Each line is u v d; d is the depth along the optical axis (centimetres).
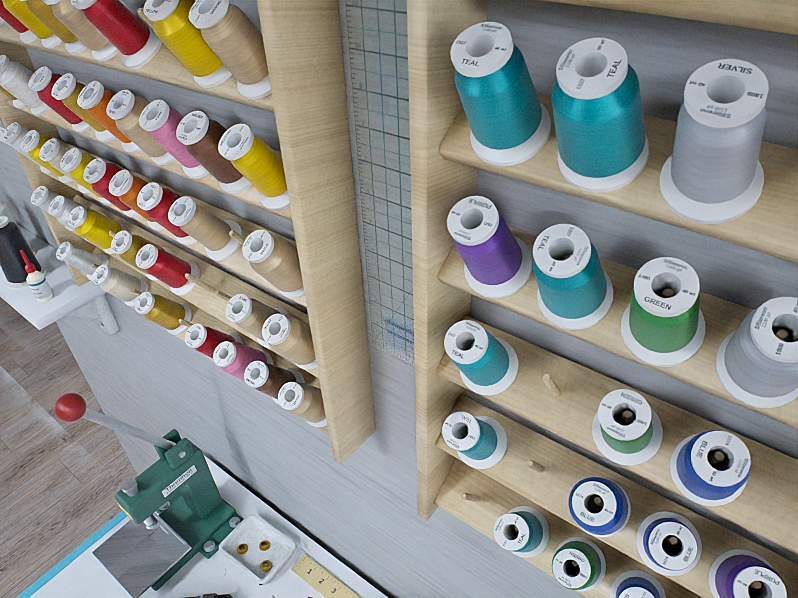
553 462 43.1
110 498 197.2
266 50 33.8
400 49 33.5
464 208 30.1
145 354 100.8
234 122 49.2
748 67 19.4
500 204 36.4
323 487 80.8
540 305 32.8
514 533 48.2
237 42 34.8
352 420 57.1
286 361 64.1
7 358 255.6
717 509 32.1
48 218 77.3
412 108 29.5
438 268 36.4
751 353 23.6
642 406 29.9
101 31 43.1
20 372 248.2
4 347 261.6
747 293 29.5
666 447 34.3
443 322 40.0
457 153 30.5
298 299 48.8
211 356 64.5
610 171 25.2
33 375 246.5
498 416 45.9
